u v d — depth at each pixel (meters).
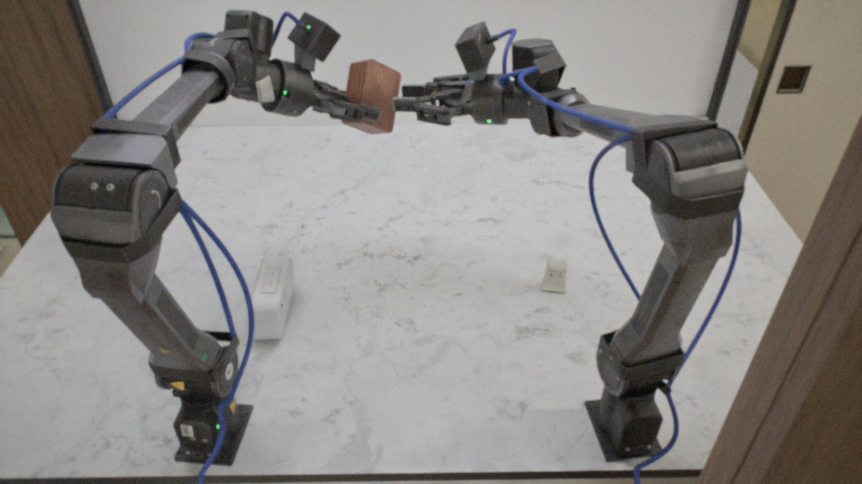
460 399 0.930
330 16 1.402
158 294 0.661
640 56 1.465
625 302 1.082
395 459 0.855
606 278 1.129
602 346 0.811
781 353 0.222
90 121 1.584
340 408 0.919
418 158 1.442
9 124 1.586
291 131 1.540
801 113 1.687
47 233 1.238
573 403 0.923
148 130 0.636
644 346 0.753
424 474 0.843
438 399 0.930
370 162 1.430
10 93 1.536
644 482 0.878
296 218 1.271
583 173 1.390
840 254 0.190
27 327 1.046
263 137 1.518
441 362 0.984
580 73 1.488
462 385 0.950
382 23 1.412
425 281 1.126
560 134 0.856
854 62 1.603
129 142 0.624
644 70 1.485
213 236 0.675
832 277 0.193
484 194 1.331
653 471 0.845
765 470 0.233
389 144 1.490
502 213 1.279
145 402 0.929
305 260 1.172
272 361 0.987
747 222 1.252
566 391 0.940
